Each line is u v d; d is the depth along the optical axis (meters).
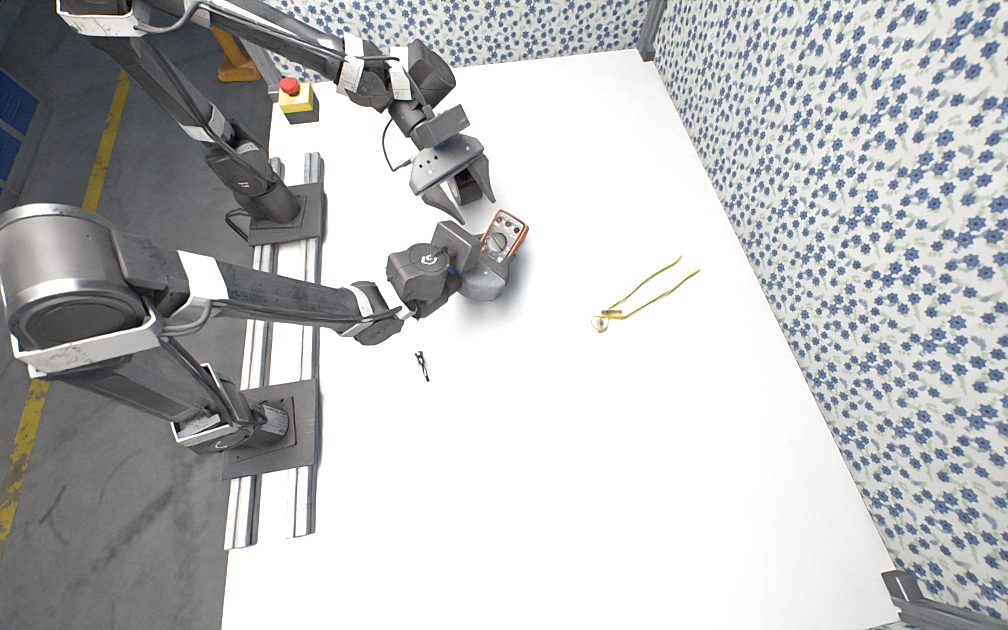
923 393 0.497
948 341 0.461
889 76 0.479
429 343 0.704
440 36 0.926
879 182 0.510
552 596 0.554
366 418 0.651
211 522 1.330
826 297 0.615
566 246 0.788
